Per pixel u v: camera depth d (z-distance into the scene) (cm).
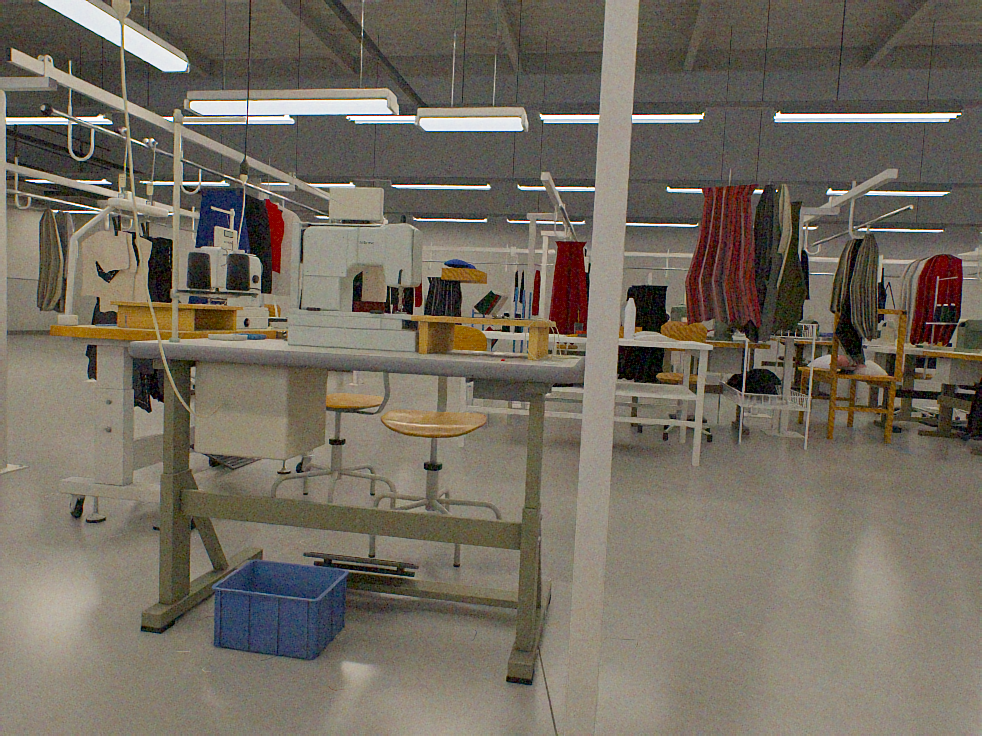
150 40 312.9
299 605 170.7
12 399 577.1
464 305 1514.5
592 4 1217.9
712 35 1323.3
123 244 358.0
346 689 159.0
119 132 358.0
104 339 262.3
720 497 356.3
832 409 568.7
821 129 1364.9
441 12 1287.9
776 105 622.0
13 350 1089.9
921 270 634.8
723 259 365.0
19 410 523.6
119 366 262.9
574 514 312.1
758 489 378.2
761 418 684.1
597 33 1339.0
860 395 922.6
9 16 1390.5
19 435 430.0
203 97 400.1
